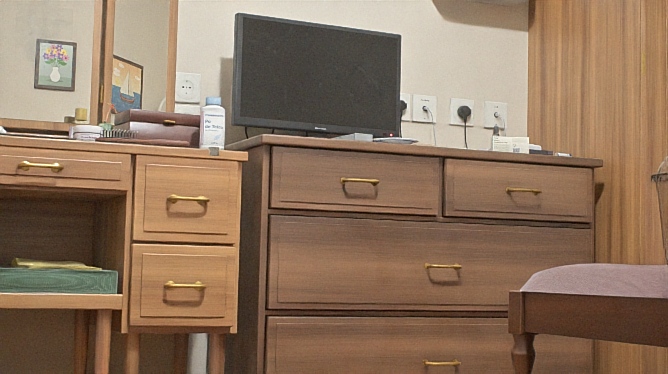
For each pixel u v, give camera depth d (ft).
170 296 8.308
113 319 8.505
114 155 8.225
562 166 9.731
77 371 8.778
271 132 10.228
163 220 8.325
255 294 8.685
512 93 11.283
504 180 9.474
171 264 8.327
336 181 8.859
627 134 9.797
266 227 8.671
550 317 5.531
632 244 9.650
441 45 10.995
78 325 8.801
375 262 8.947
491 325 9.331
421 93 10.871
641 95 9.651
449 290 9.196
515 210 9.498
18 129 9.338
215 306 8.440
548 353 9.534
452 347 9.172
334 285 8.794
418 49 10.890
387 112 10.226
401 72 10.800
